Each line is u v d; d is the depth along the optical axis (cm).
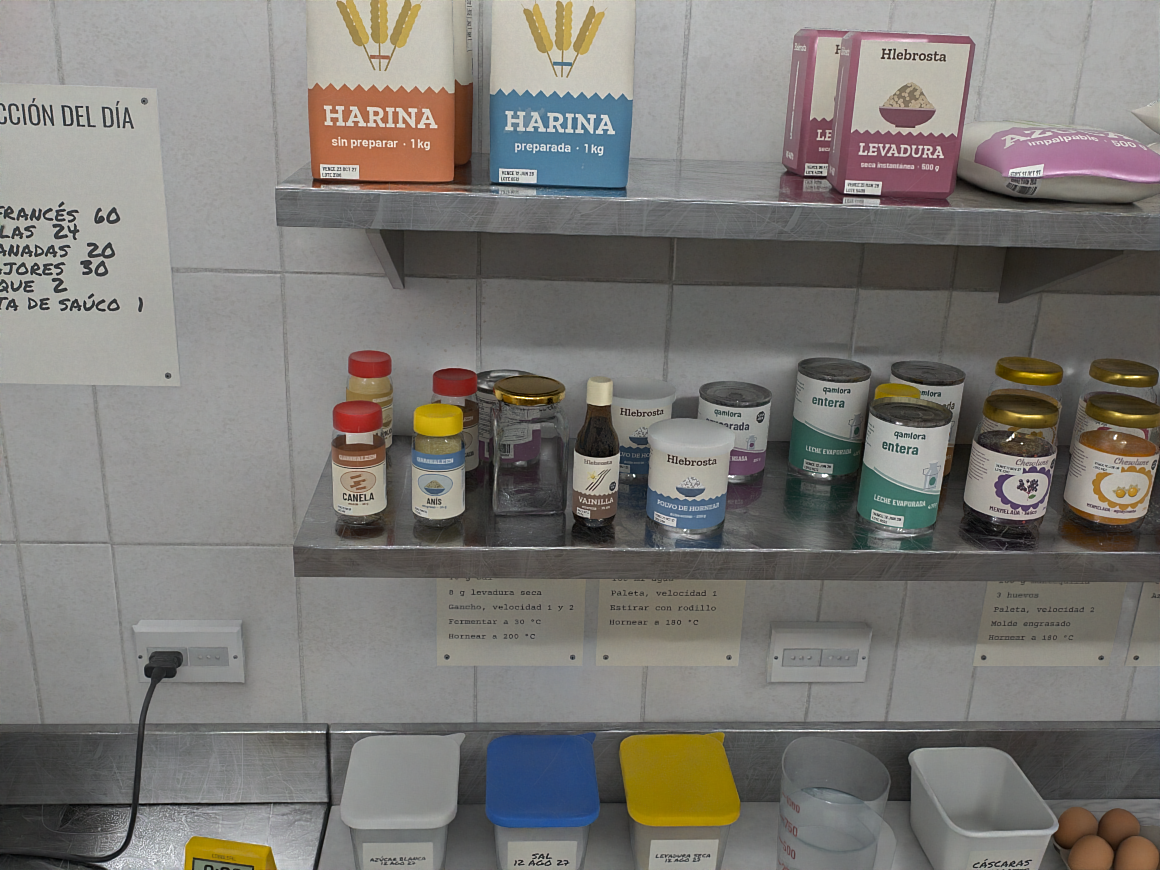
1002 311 124.4
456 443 100.5
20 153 112.4
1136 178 94.5
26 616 129.7
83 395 121.2
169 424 122.9
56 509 125.3
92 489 124.8
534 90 91.2
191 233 116.3
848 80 93.4
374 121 90.6
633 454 114.4
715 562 101.2
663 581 132.7
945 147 94.4
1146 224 93.2
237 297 118.7
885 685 139.7
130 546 127.4
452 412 100.5
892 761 140.7
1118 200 96.6
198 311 119.0
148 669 126.2
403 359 122.0
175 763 134.4
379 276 119.0
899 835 136.2
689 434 103.3
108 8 108.7
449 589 131.3
